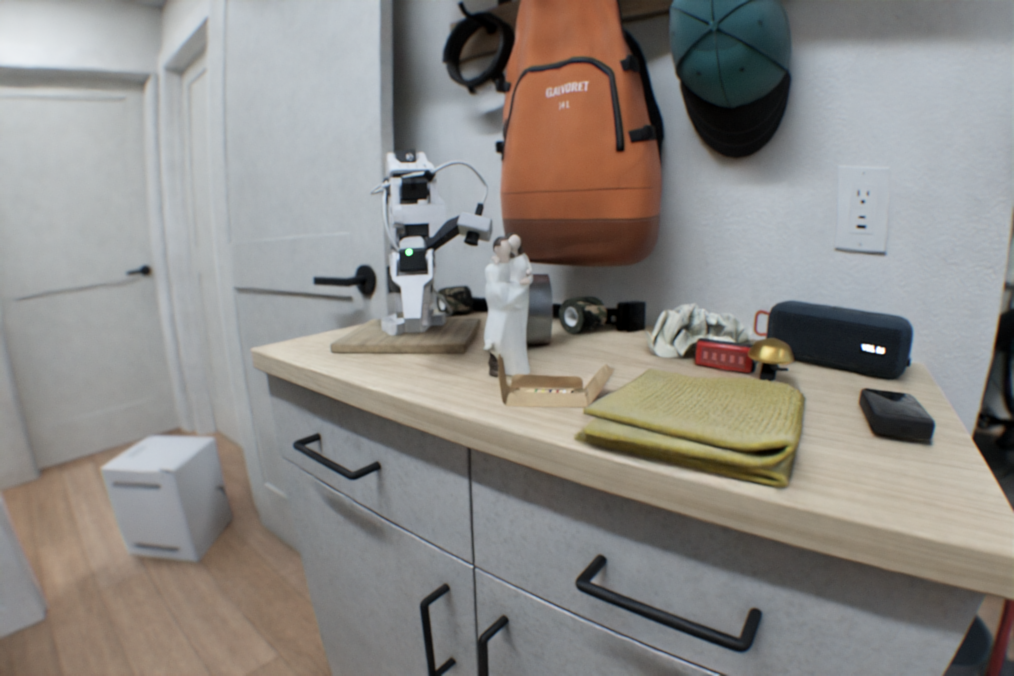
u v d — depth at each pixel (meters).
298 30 0.994
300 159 1.075
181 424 2.566
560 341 0.669
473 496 0.453
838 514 0.235
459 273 1.019
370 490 0.568
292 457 0.694
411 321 0.502
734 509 0.275
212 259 2.111
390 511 0.551
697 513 0.292
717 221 0.673
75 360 2.080
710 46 0.504
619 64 0.565
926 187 0.478
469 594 0.493
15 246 1.763
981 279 0.456
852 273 0.565
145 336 2.367
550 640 0.431
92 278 2.090
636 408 0.354
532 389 0.466
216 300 2.192
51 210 1.871
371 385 0.491
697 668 0.333
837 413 0.378
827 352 0.502
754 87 0.531
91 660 0.975
